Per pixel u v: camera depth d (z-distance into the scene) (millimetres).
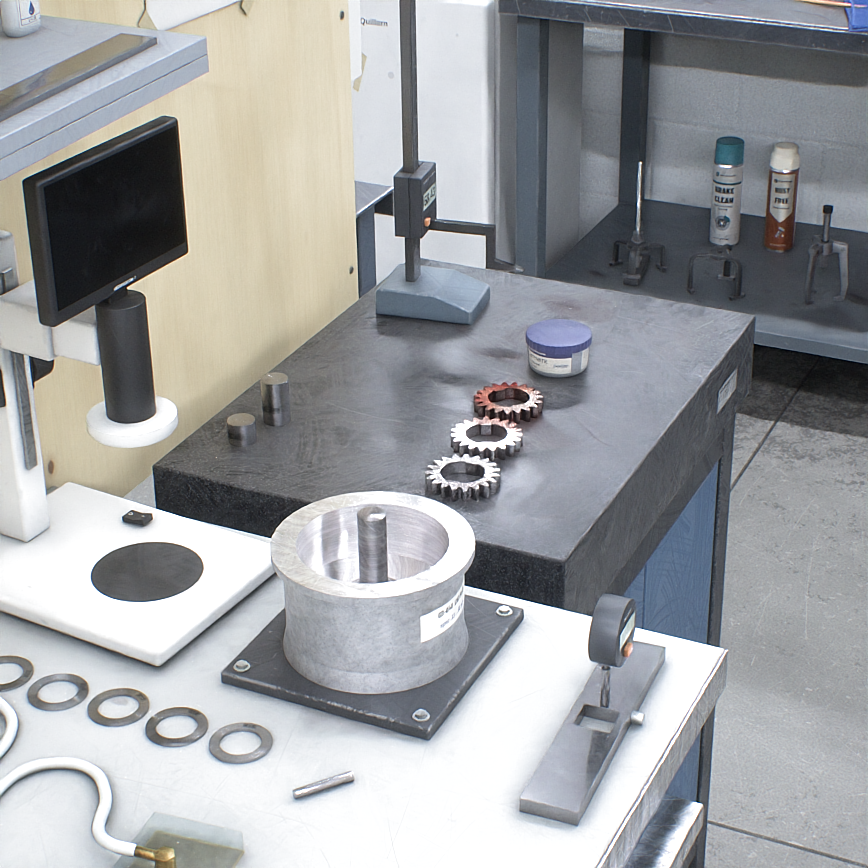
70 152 1864
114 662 1657
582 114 4480
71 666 1653
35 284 1528
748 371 2259
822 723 3014
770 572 3415
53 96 1477
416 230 2203
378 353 2161
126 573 1740
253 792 1495
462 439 1944
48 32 1637
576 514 1833
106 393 1644
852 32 3377
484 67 3767
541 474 1905
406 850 1432
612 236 4269
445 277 2268
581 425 1998
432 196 2222
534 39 3691
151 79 1557
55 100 1468
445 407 2039
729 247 3992
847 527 3551
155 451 2120
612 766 1518
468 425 1971
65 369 1928
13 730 1558
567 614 1715
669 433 1997
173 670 1645
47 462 1931
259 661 1634
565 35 4123
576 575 1798
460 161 3881
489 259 2220
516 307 2270
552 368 2091
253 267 2243
